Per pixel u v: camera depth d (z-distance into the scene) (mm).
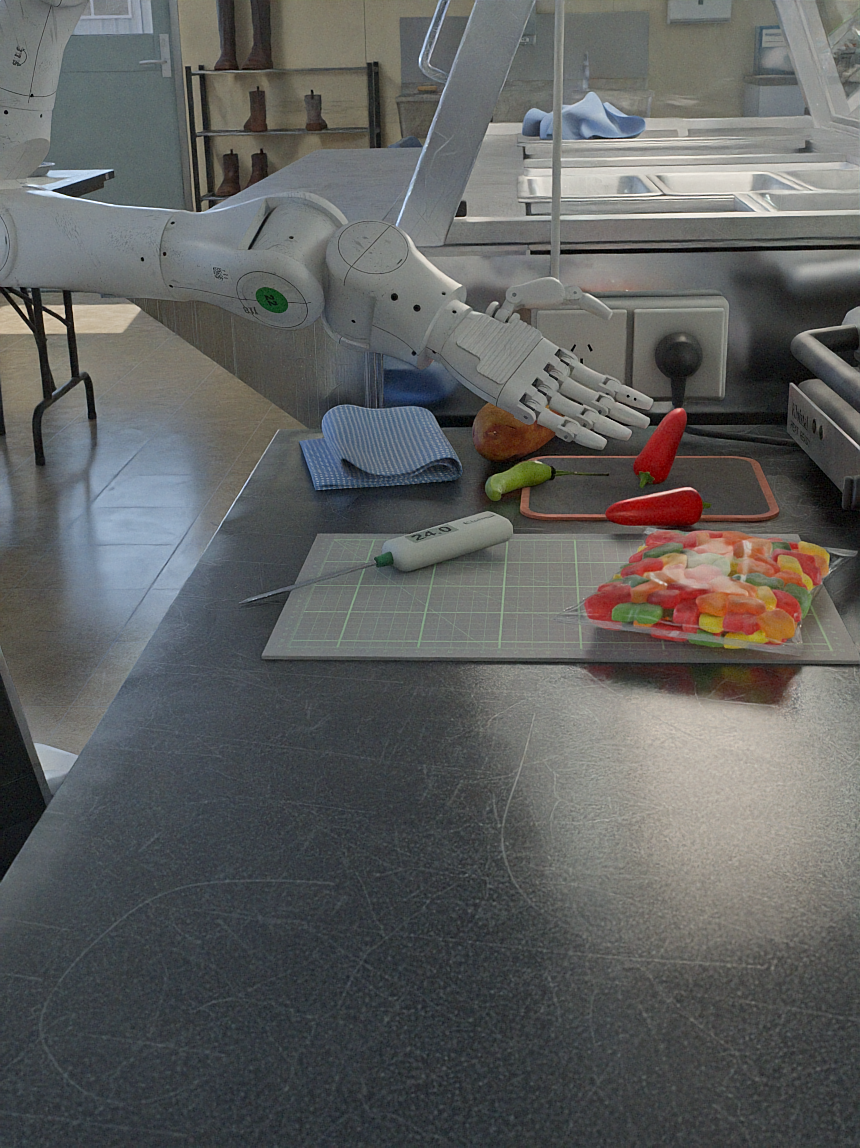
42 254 1351
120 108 7519
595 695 852
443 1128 516
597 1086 535
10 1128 522
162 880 673
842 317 1424
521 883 664
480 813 725
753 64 7188
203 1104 531
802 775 755
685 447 1361
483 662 901
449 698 852
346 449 1277
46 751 1618
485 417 1294
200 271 1290
